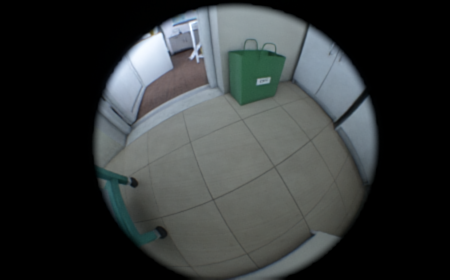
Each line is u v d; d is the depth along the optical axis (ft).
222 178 1.428
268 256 0.808
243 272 0.651
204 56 1.583
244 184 1.392
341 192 1.146
